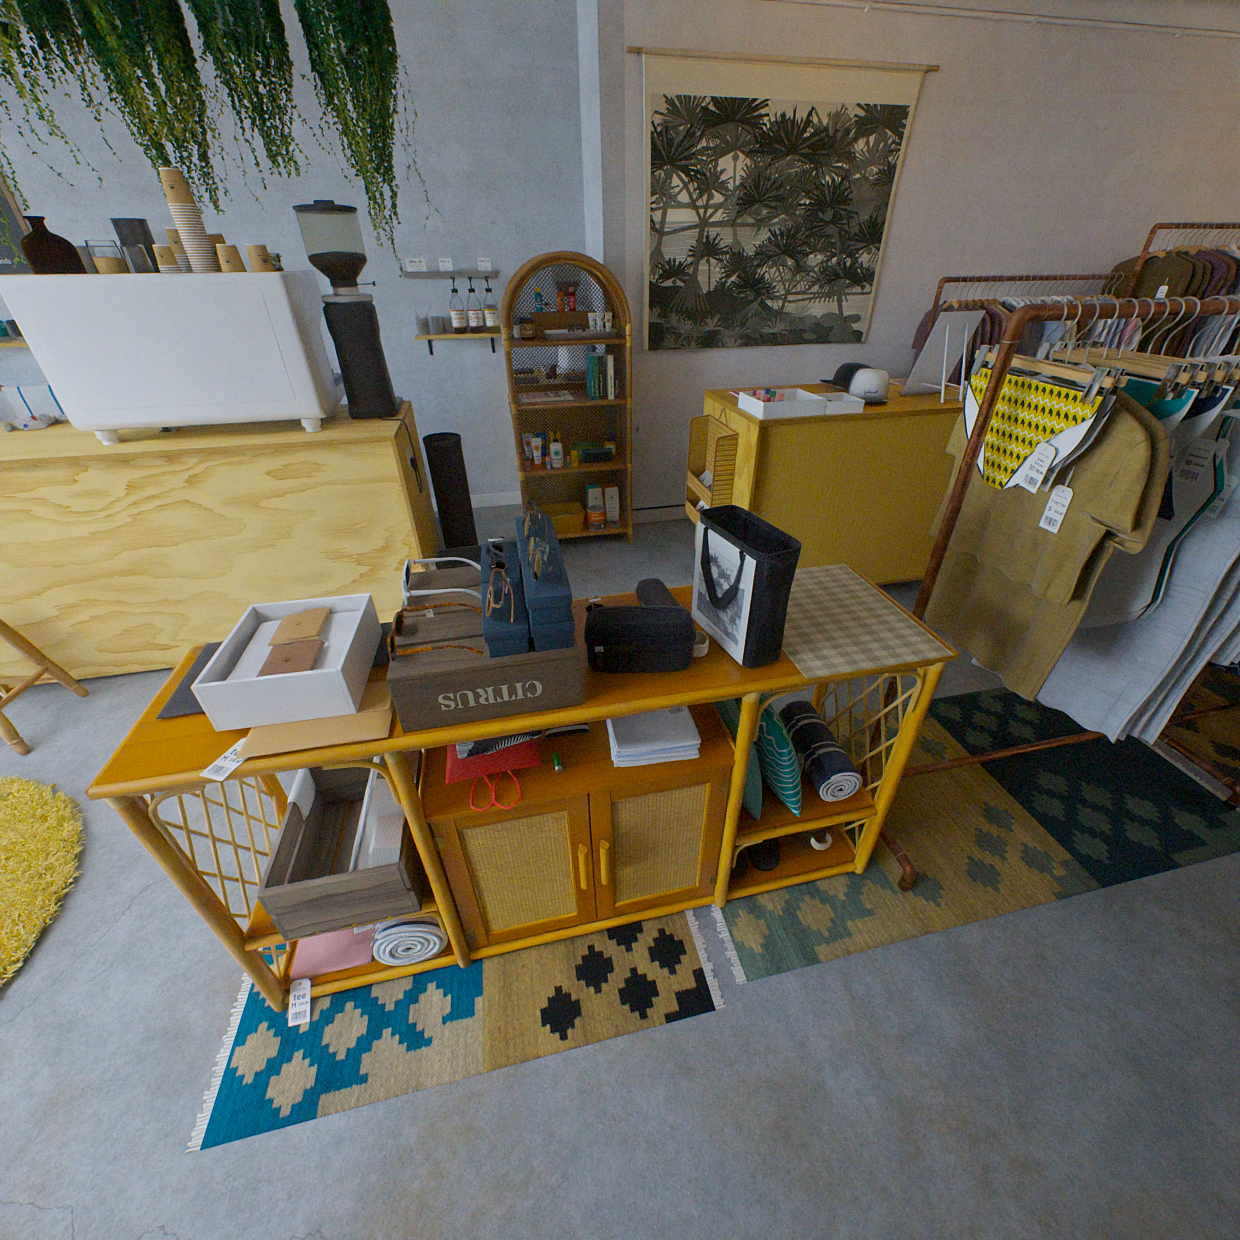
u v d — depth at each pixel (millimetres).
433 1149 1109
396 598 2462
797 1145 1110
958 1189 1056
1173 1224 1016
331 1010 1313
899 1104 1163
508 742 1198
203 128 1772
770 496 2413
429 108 2828
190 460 1996
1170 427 1025
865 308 3290
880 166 2912
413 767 1184
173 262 1805
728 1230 1014
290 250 3005
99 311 1767
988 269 3353
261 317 1872
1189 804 1785
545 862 1275
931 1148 1105
